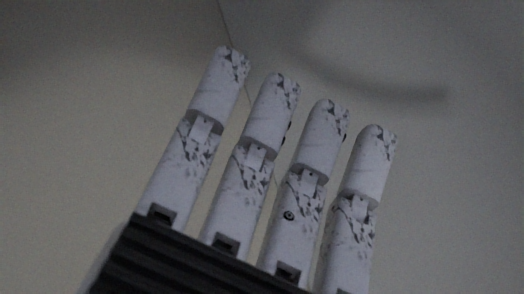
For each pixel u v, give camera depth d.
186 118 0.169
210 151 0.157
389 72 0.415
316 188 0.168
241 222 0.148
